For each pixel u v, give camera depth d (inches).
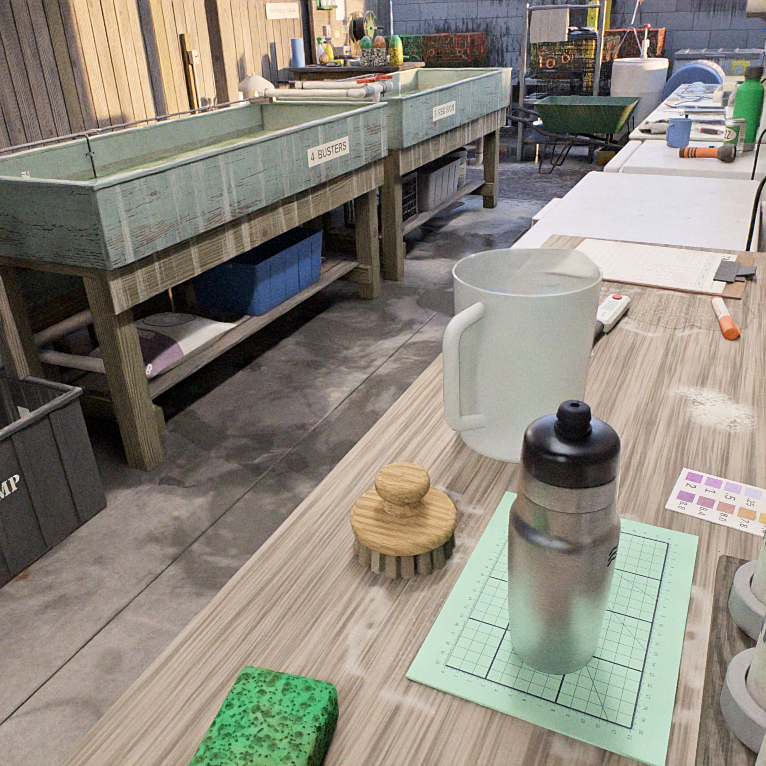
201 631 22.14
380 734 18.72
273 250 138.10
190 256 93.14
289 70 300.09
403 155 145.84
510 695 19.46
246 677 18.84
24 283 105.35
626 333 40.63
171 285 90.84
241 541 81.66
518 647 20.24
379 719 19.13
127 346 87.79
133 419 91.32
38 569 78.79
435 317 138.50
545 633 19.10
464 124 173.83
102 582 76.58
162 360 100.65
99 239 79.12
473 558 24.38
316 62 322.53
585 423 17.10
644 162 96.74
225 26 230.34
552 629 18.93
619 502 26.99
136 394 90.58
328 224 177.41
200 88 265.94
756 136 109.34
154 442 95.12
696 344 38.98
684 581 22.99
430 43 352.45
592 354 38.39
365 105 133.98
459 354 26.44
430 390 35.52
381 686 20.07
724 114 118.67
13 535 76.53
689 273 48.45
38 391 83.64
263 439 101.13
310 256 129.96
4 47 194.24
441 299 146.77
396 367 119.86
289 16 306.31
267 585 23.82
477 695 19.51
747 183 83.75
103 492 87.48
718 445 30.13
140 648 68.29
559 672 19.83
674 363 37.06
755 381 34.98
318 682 18.64
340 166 121.83
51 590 75.77
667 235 66.48
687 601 22.22
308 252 128.93
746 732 16.99
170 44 248.74
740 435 30.75
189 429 104.41
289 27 308.87
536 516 17.79
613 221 71.39
